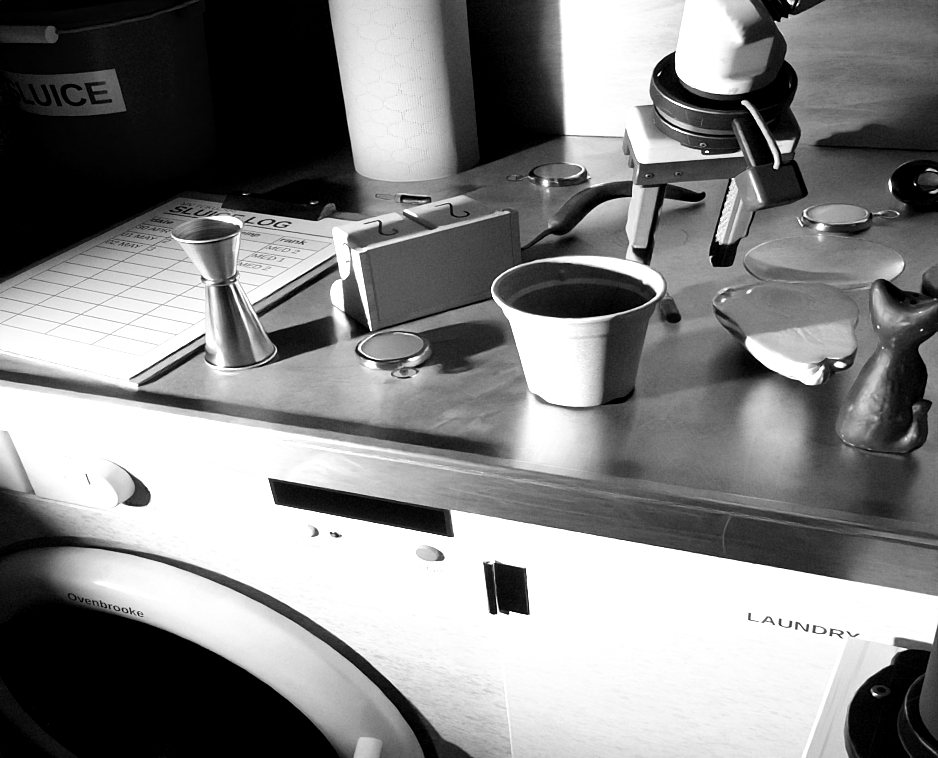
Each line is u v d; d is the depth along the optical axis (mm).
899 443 650
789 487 641
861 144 1063
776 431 689
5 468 976
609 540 709
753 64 607
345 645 964
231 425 744
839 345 693
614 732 828
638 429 705
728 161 671
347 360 815
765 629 704
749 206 610
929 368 732
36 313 924
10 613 1052
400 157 1091
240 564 936
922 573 600
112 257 1007
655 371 761
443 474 694
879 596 653
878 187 984
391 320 848
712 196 1002
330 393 778
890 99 1028
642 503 646
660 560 703
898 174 939
